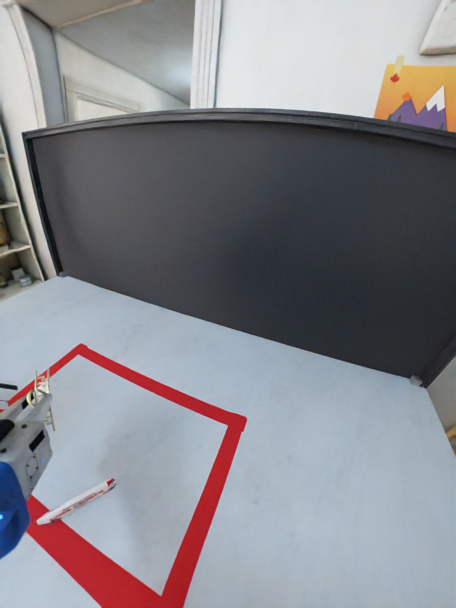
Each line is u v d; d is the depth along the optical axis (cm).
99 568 26.5
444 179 41.6
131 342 74.5
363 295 61.8
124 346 72.4
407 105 53.8
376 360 70.2
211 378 64.8
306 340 76.5
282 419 54.8
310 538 32.4
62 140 72.0
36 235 149.2
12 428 19.8
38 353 64.2
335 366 72.8
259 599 25.5
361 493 39.1
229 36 59.8
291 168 53.1
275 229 62.1
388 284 57.6
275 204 58.8
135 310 91.2
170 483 39.6
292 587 26.7
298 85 61.6
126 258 88.8
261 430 51.8
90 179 76.2
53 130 68.7
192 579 26.8
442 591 27.4
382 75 52.5
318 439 50.3
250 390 62.2
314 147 48.9
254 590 26.3
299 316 72.9
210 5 55.8
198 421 52.6
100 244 90.6
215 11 55.9
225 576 27.4
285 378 67.0
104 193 77.1
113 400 54.6
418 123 54.9
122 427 48.7
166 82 238.5
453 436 90.3
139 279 91.9
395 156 43.5
